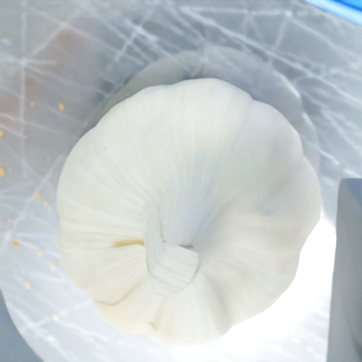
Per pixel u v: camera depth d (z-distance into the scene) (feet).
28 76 0.830
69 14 0.812
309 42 0.796
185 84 0.746
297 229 0.730
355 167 0.821
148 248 0.681
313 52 0.798
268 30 0.797
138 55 0.815
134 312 0.749
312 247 0.845
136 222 0.710
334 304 0.592
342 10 0.676
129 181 0.713
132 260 0.727
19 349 0.373
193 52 0.809
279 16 0.793
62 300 0.885
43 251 0.873
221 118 0.723
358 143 0.815
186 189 0.699
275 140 0.728
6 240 0.874
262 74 0.808
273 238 0.715
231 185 0.702
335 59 0.798
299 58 0.801
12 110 0.840
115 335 0.889
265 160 0.716
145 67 0.817
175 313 0.739
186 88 0.741
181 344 0.766
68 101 0.833
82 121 0.836
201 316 0.738
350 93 0.804
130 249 0.723
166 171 0.706
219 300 0.737
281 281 0.761
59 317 0.890
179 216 0.679
